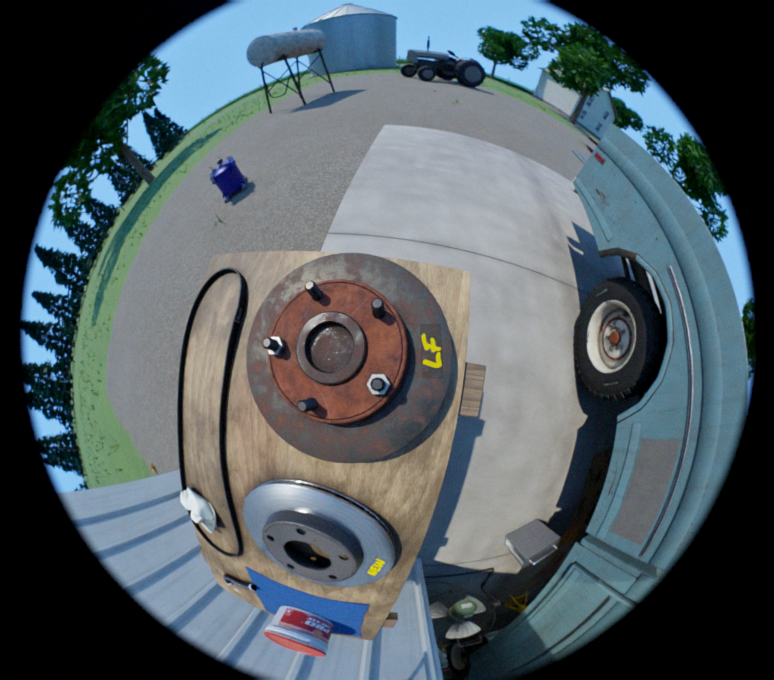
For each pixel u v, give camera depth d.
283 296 0.290
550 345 1.051
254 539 0.203
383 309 0.232
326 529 0.209
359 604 0.169
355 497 0.266
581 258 1.216
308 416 0.223
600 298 0.771
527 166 1.535
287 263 0.360
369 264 0.298
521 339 1.064
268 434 0.290
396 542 0.239
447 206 1.290
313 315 0.250
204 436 0.281
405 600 0.361
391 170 1.404
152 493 0.331
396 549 0.234
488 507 0.834
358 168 1.422
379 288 0.289
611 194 0.449
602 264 1.216
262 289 0.350
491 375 1.024
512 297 1.124
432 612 0.371
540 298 1.123
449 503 0.860
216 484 0.255
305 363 0.230
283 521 0.201
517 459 0.902
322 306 0.253
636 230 0.354
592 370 0.800
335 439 0.244
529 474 0.869
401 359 0.237
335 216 1.277
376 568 0.198
